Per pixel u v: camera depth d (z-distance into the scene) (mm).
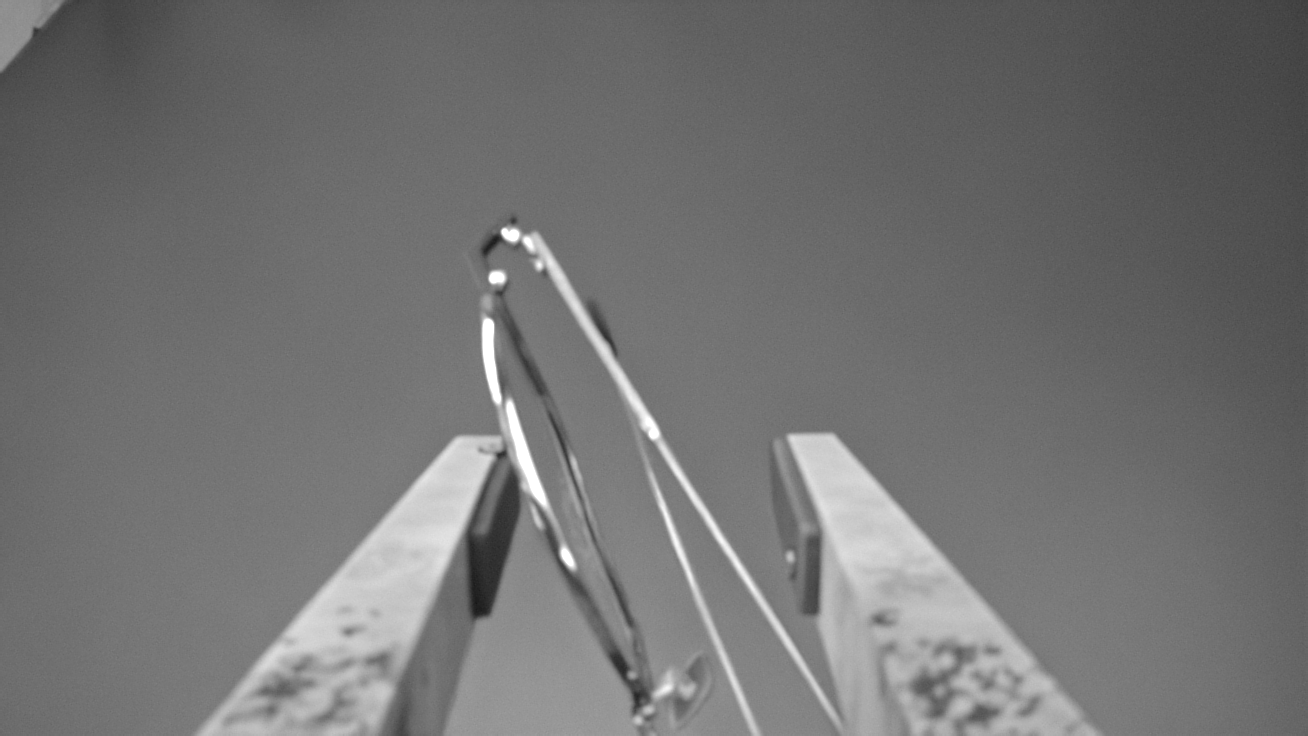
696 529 462
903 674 85
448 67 698
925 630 93
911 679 84
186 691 456
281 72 737
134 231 661
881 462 465
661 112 629
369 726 78
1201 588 403
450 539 114
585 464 491
